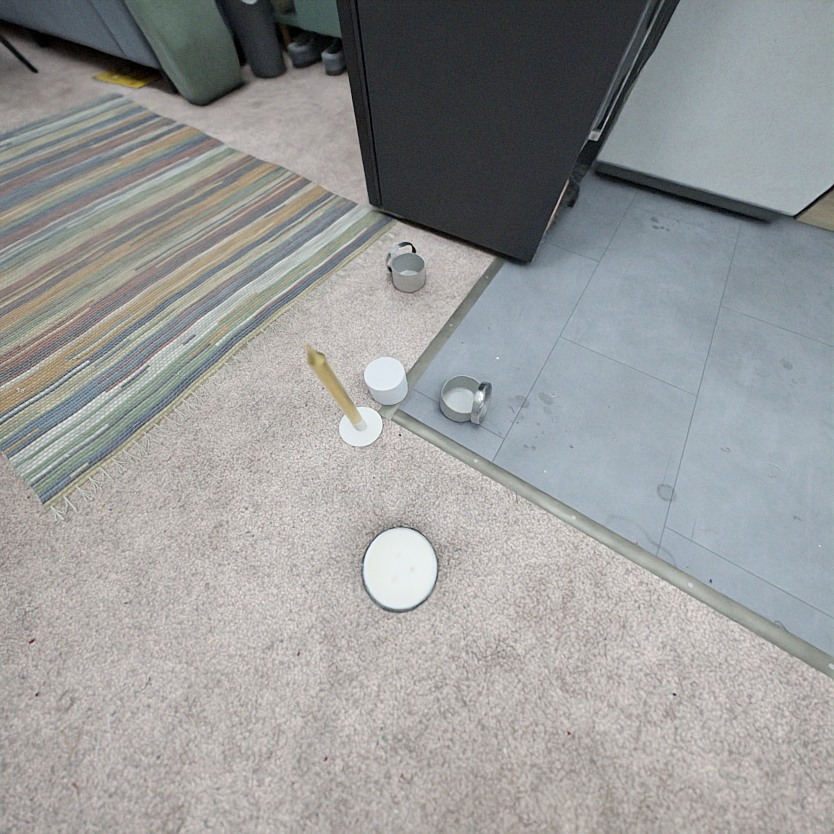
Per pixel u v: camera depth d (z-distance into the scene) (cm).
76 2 91.3
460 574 40.3
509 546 41.7
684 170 70.9
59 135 92.9
